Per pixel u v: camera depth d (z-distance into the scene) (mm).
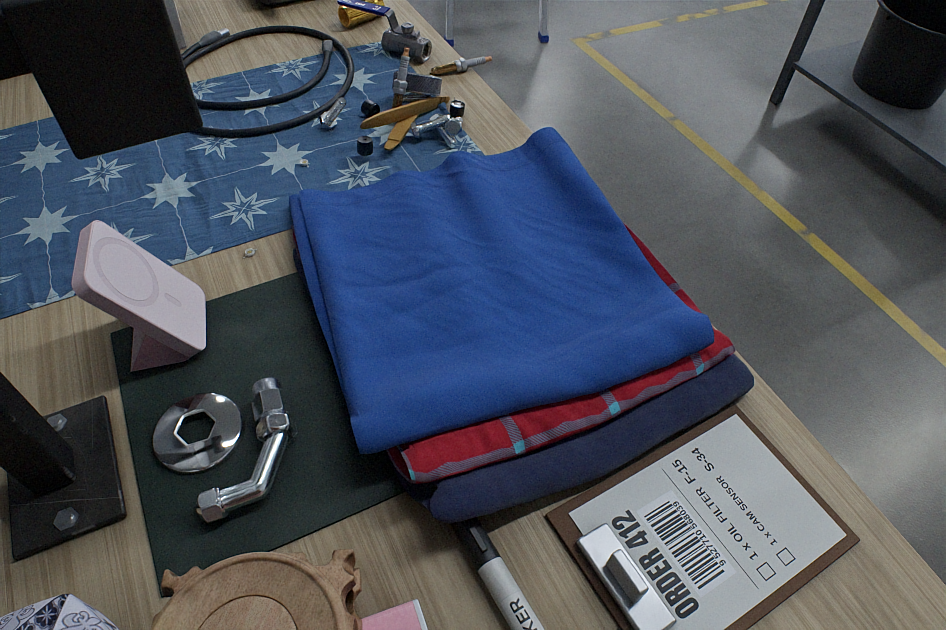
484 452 395
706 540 394
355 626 315
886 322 1713
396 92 654
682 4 2934
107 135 226
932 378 1595
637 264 503
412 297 486
